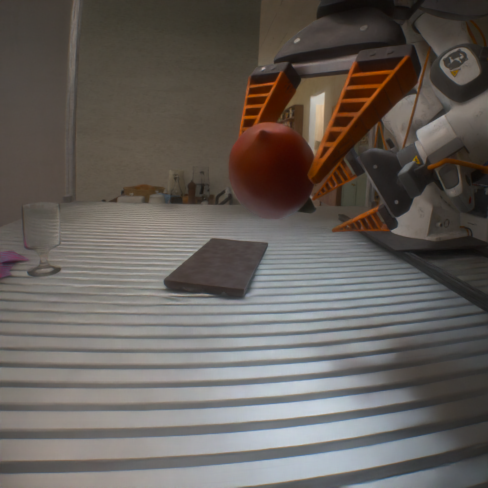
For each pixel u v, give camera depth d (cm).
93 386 30.6
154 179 217.0
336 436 25.9
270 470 22.5
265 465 23.0
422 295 55.3
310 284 60.0
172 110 215.4
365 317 48.6
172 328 42.4
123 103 209.5
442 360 37.4
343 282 61.3
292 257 75.2
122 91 208.8
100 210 113.1
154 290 53.6
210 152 221.8
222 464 24.0
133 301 49.0
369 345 40.2
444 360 37.5
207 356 36.8
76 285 52.7
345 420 27.8
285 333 43.4
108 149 210.2
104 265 62.6
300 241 88.7
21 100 205.6
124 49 206.7
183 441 24.7
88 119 206.4
